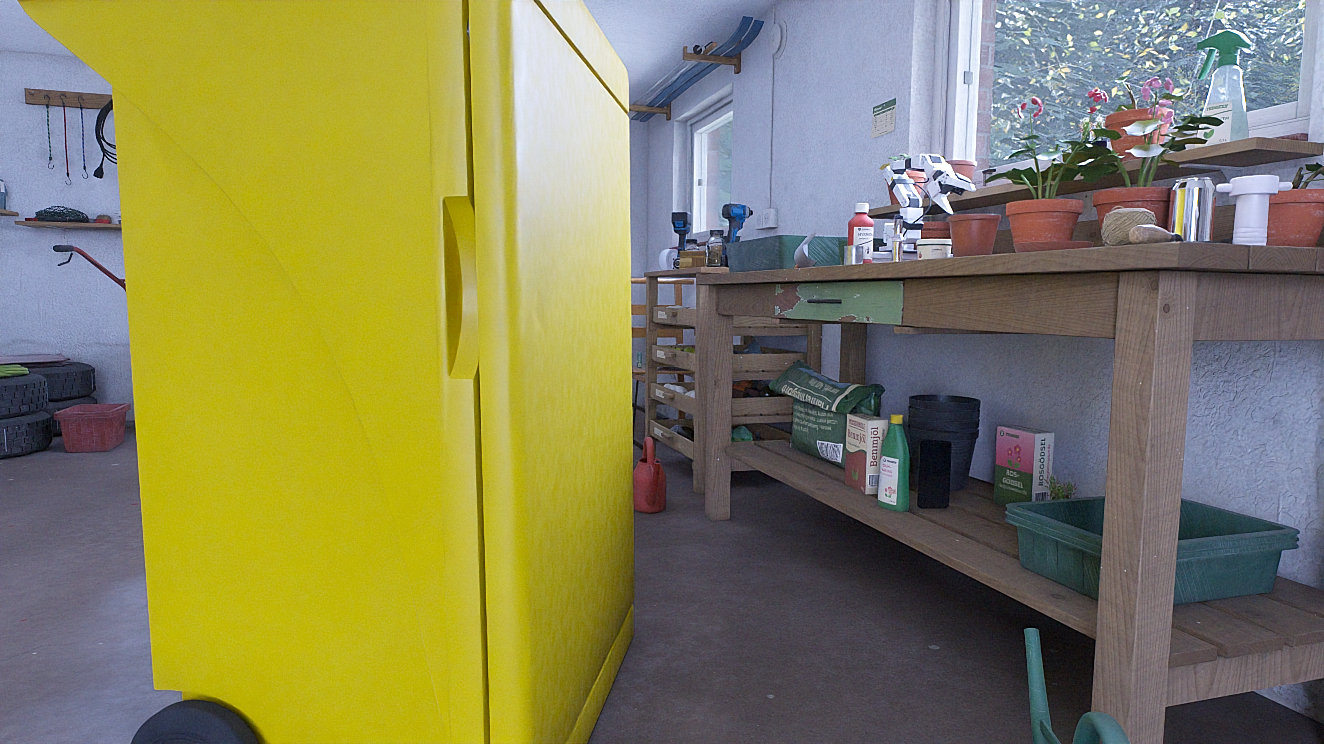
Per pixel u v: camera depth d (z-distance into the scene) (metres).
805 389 2.638
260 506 1.117
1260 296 1.204
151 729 1.133
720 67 4.363
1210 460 1.718
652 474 2.866
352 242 1.044
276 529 1.117
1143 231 1.131
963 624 1.960
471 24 0.981
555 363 1.181
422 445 1.058
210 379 1.109
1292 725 1.507
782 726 1.482
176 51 1.052
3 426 3.709
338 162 1.037
